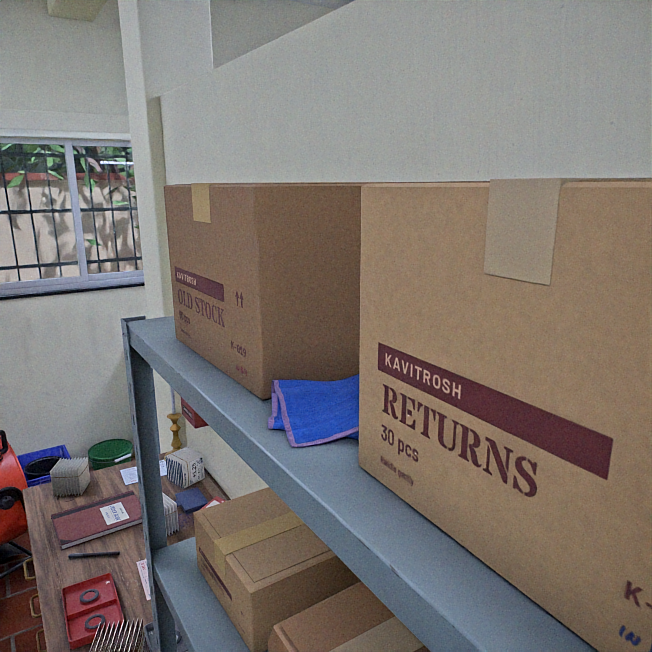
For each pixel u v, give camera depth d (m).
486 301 0.249
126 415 3.721
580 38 0.535
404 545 0.293
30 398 3.374
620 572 0.209
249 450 0.423
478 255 0.250
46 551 1.418
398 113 0.773
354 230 0.500
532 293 0.227
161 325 0.754
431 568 0.275
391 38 0.763
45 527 1.518
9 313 3.212
